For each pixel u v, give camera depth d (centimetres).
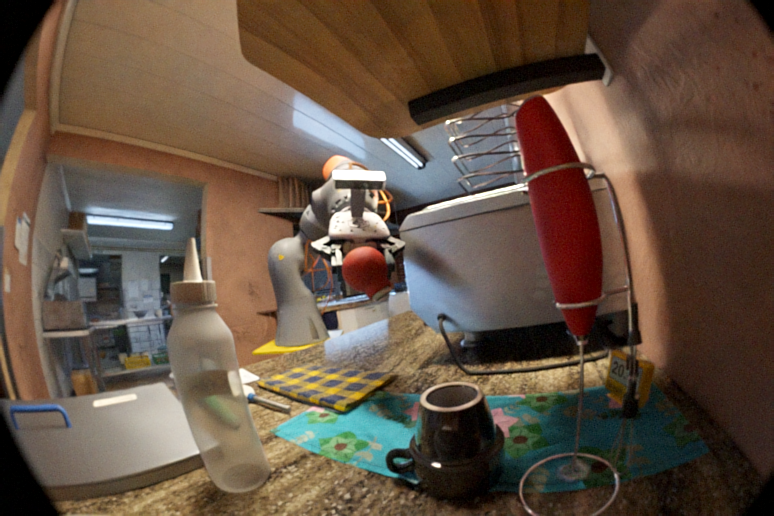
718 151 8.0
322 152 233.6
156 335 336.0
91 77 44.9
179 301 15.1
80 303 88.7
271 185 256.6
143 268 335.9
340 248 39.1
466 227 43.9
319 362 56.0
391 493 14.7
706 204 11.2
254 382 42.4
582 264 10.9
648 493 6.2
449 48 22.8
